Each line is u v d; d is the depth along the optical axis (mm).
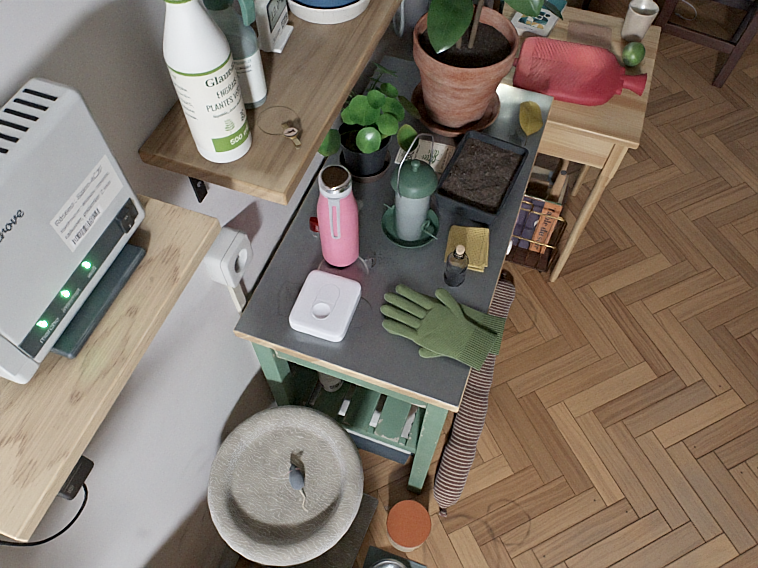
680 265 2075
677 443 1753
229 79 573
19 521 434
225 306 1028
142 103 647
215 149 631
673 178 2279
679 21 2773
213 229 574
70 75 538
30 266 438
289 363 1529
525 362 1881
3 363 442
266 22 703
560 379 1852
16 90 488
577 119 1452
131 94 625
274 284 1087
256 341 1041
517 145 1205
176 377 931
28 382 489
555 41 1519
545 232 2004
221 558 1469
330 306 1036
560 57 1484
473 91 1167
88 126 451
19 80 488
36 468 453
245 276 1073
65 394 484
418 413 1378
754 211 2201
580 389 1836
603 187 1594
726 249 2112
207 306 960
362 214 1171
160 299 530
